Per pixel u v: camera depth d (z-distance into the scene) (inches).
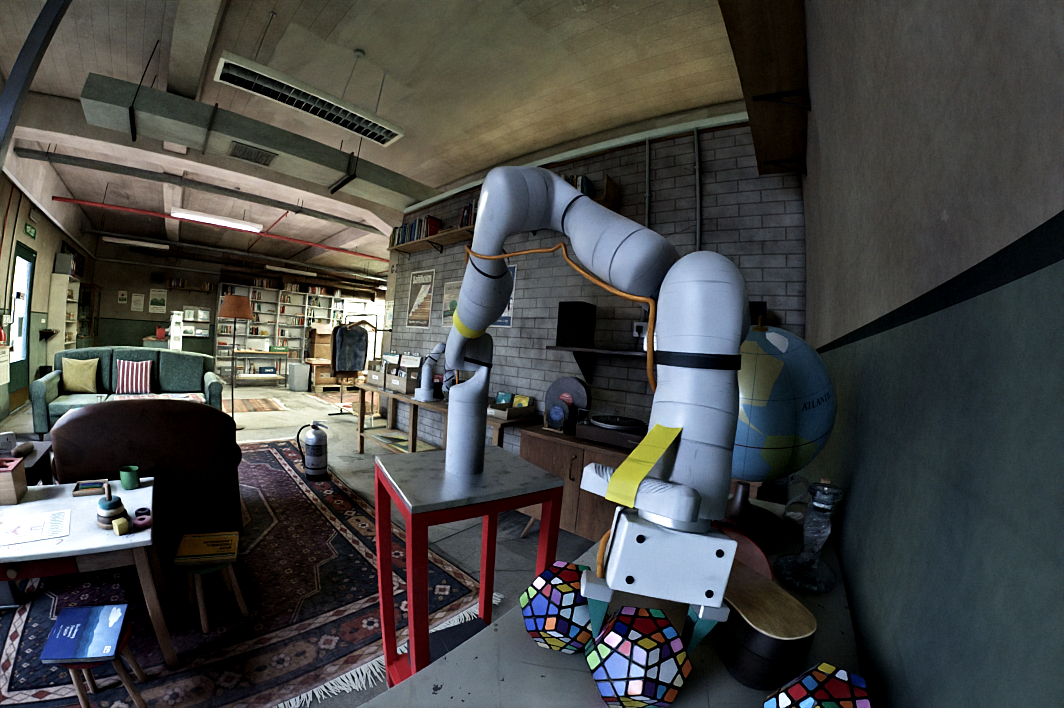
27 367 100.39
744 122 66.14
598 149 89.60
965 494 5.46
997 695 2.10
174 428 45.62
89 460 34.93
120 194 148.42
